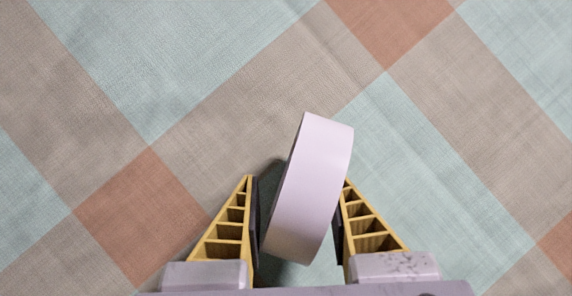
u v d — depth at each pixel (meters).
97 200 0.208
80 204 0.208
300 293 0.118
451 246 0.213
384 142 0.215
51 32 0.212
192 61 0.214
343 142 0.164
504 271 0.213
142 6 0.215
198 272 0.134
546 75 0.220
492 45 0.220
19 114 0.209
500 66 0.219
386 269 0.132
